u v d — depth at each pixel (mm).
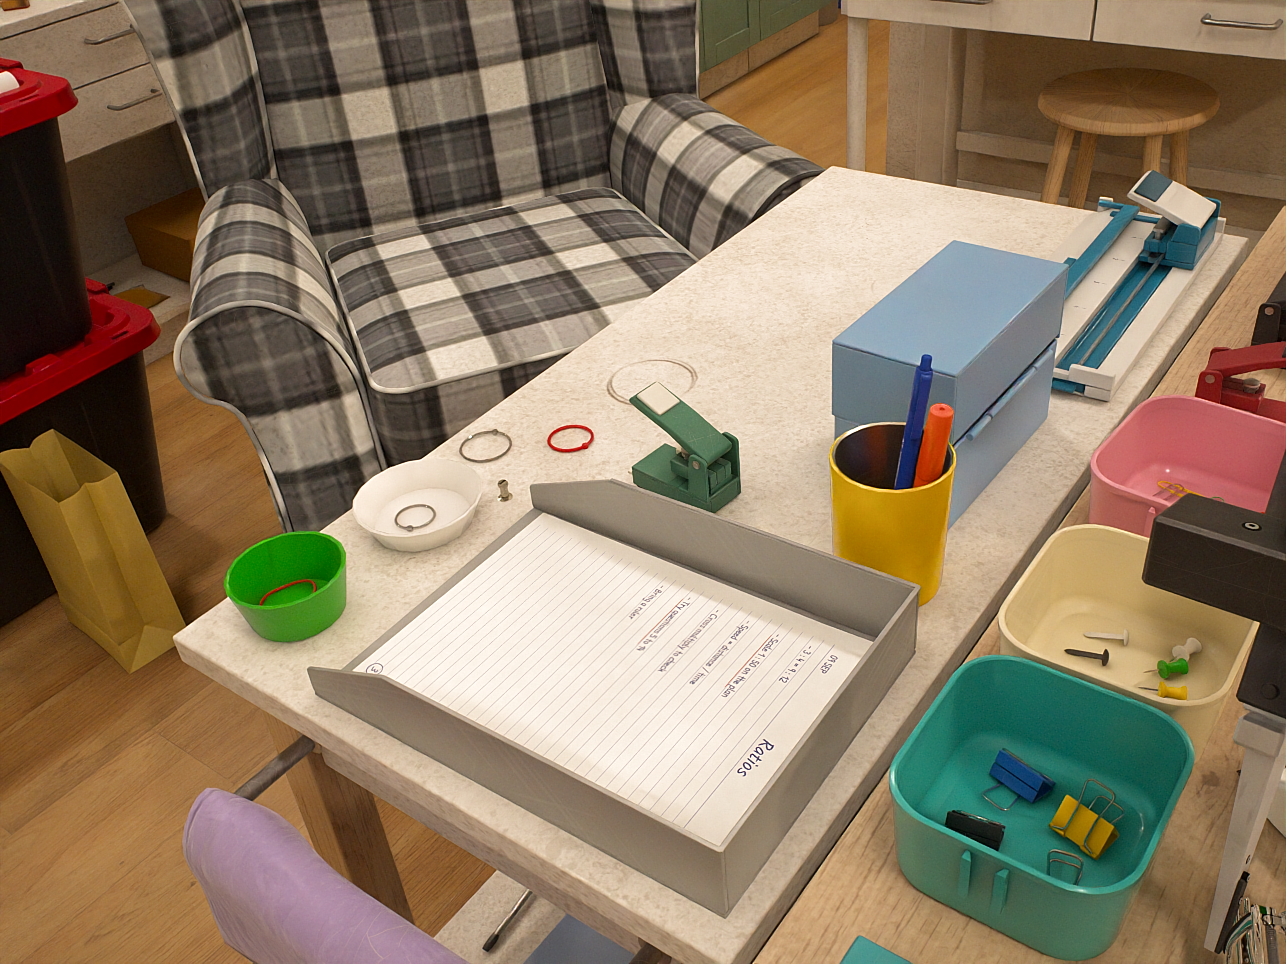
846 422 783
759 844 578
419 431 1434
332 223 1885
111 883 1530
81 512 1695
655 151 1809
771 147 1644
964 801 585
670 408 816
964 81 2690
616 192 1938
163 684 1818
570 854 608
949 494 695
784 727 654
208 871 736
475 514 846
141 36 1596
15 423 1826
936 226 1154
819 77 3800
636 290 1545
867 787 641
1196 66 2390
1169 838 561
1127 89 2209
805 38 4121
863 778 632
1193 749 532
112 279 2790
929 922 537
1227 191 2409
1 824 1625
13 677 1861
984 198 1196
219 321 1380
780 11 3860
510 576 777
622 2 1843
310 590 788
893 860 565
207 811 737
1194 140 2465
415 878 1496
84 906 1506
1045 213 1156
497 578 777
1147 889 541
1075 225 1130
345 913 676
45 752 1726
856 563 690
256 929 742
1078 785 587
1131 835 561
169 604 1855
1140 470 777
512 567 785
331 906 681
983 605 727
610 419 930
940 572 730
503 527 831
